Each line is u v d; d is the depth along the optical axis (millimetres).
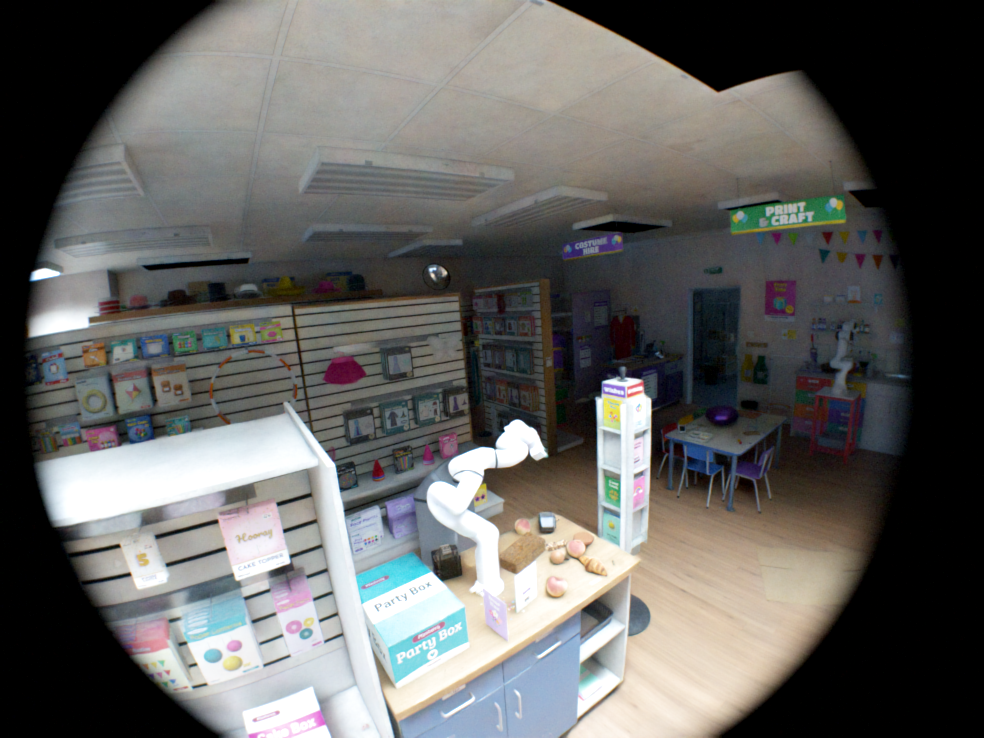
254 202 2600
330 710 1303
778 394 5063
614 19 940
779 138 1963
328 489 945
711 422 3965
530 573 1490
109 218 2311
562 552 1802
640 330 7025
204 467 987
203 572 1105
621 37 1023
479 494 3745
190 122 1371
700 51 1072
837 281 4478
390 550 3211
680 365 6613
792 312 5038
